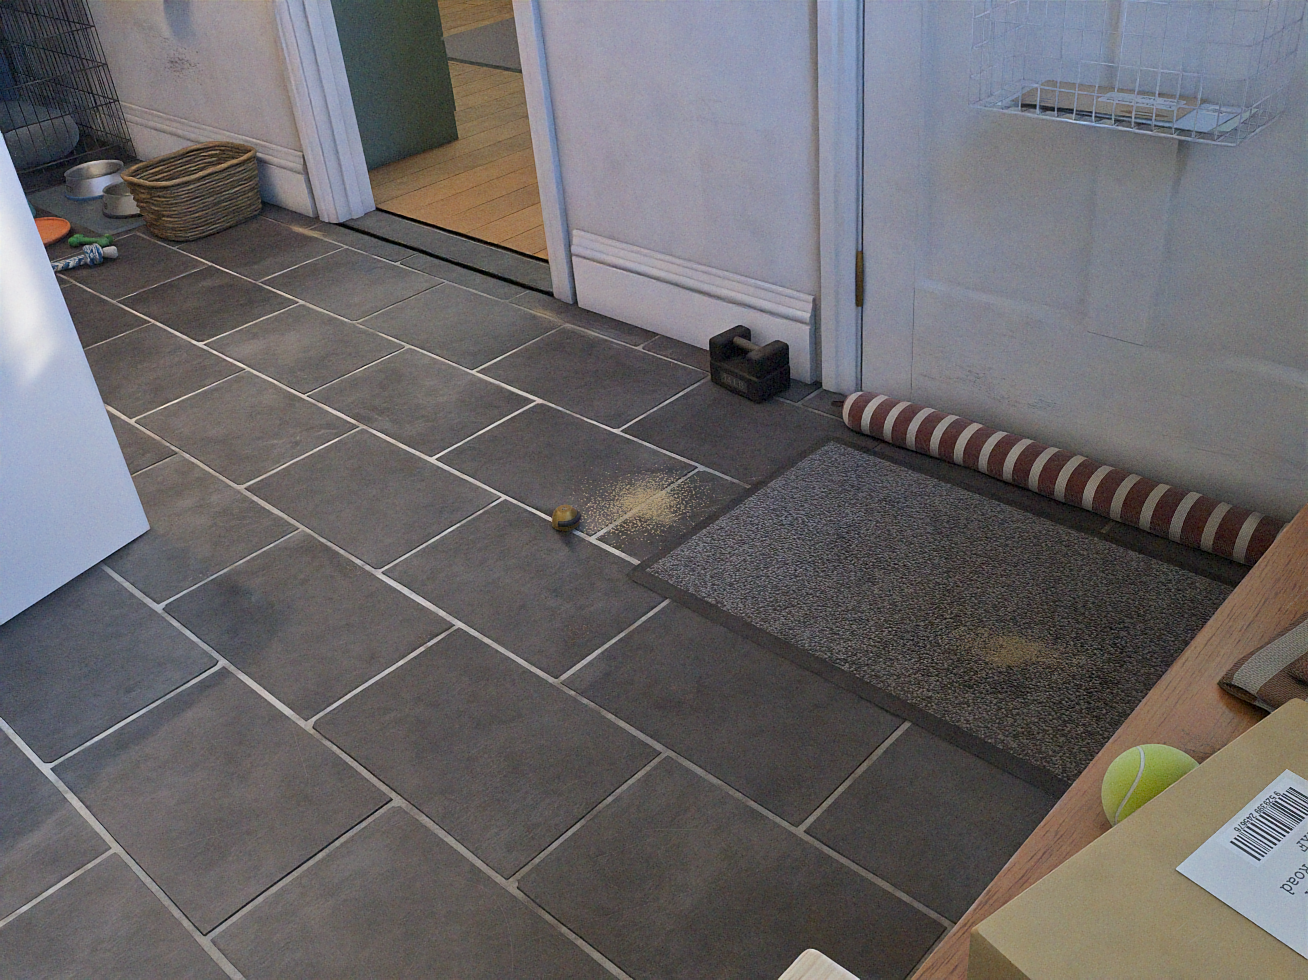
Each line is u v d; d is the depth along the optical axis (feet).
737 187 7.277
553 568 6.121
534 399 7.648
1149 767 2.452
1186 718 2.849
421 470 7.021
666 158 7.574
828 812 4.654
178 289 9.646
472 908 4.412
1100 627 5.391
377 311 8.982
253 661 5.693
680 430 7.172
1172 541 5.902
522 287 9.131
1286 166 5.150
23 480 6.009
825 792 4.743
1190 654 3.029
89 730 5.379
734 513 6.364
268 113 10.653
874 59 6.238
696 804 4.740
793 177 6.949
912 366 6.976
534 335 8.417
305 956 4.299
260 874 4.620
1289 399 5.551
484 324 8.634
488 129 12.683
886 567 5.878
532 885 4.476
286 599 6.077
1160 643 5.273
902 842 4.507
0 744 5.346
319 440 7.416
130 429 7.722
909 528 6.132
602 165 8.004
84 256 10.194
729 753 4.958
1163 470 6.162
